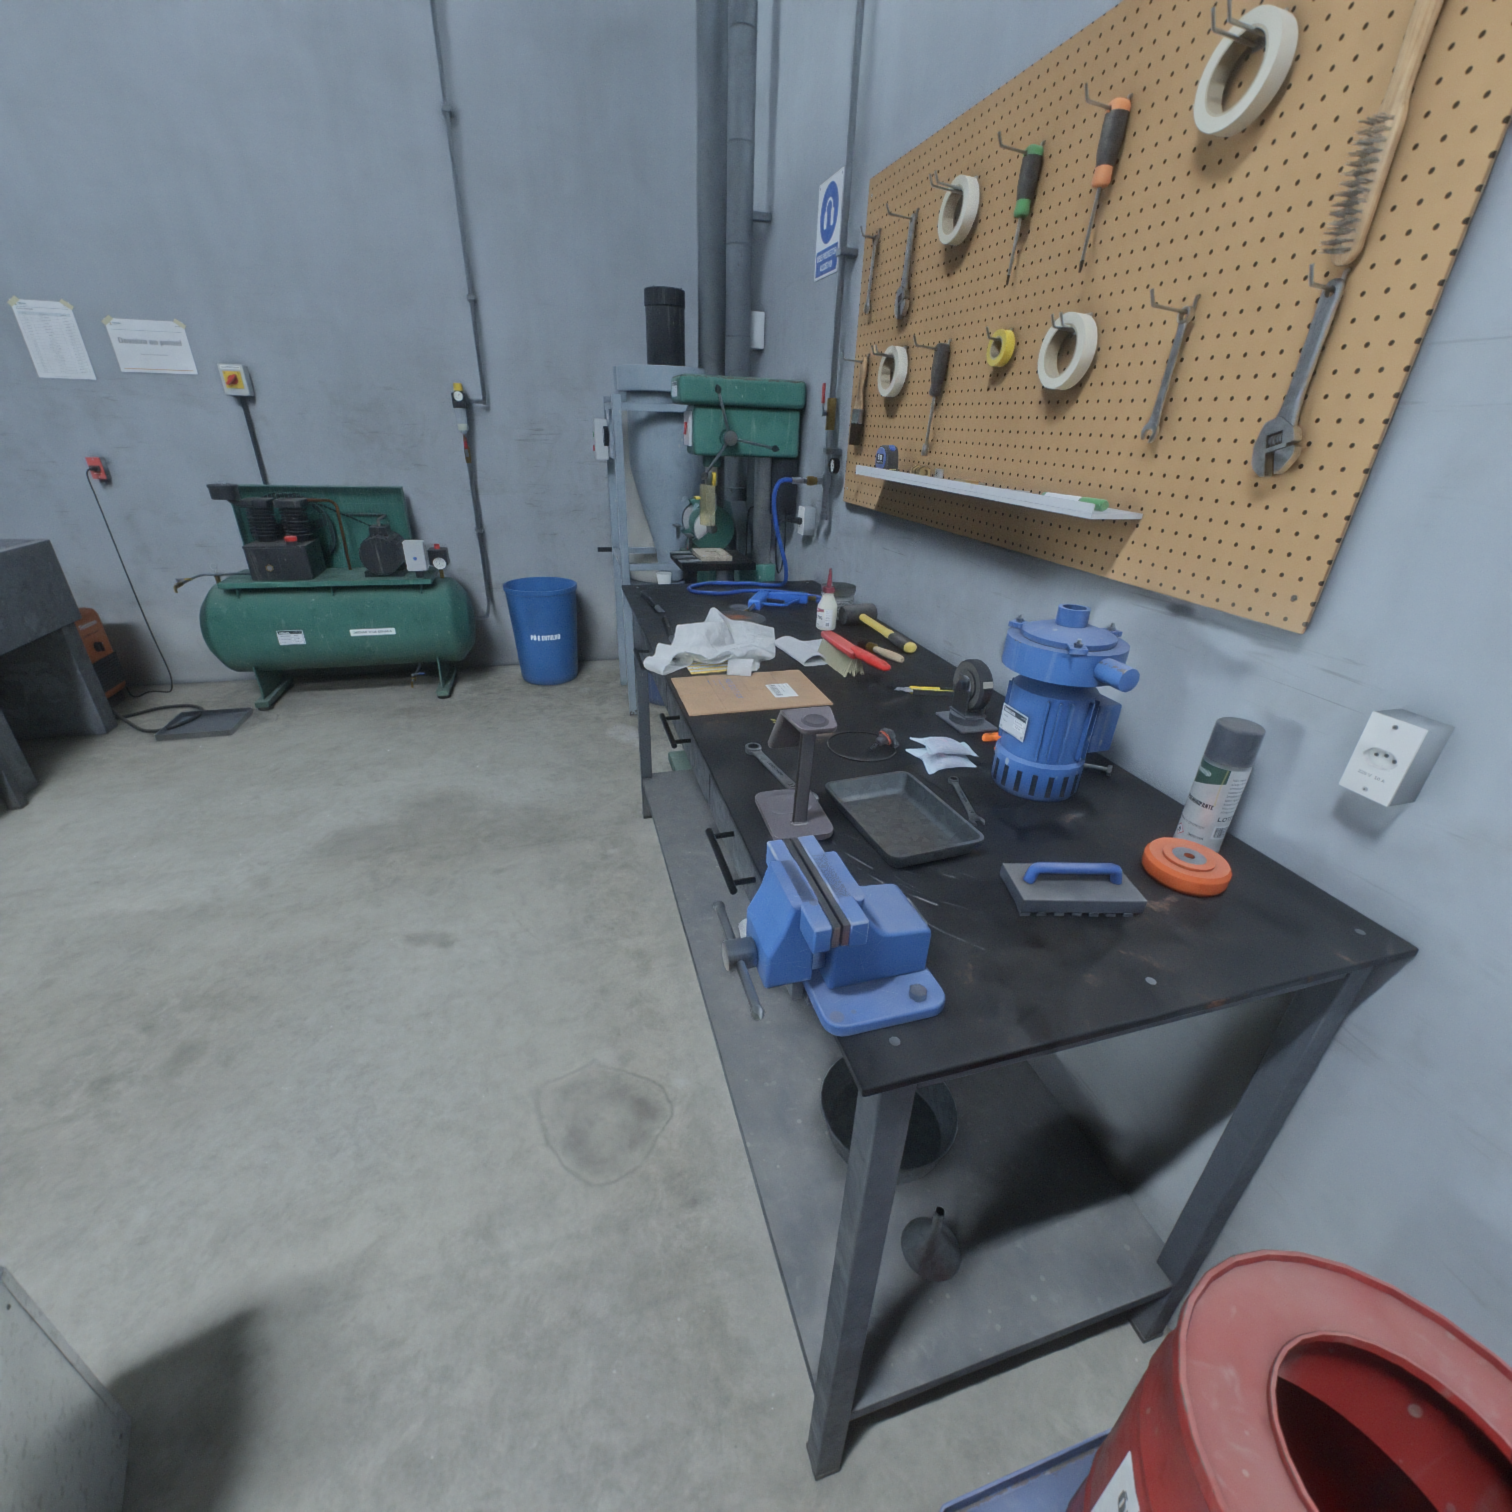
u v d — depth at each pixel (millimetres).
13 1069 1566
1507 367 663
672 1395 1088
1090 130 1085
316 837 2449
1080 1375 1131
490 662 4147
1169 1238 1095
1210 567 959
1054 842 948
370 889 2197
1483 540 692
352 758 3006
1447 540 720
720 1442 1040
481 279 3336
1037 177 1191
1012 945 754
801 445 2485
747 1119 1329
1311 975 730
